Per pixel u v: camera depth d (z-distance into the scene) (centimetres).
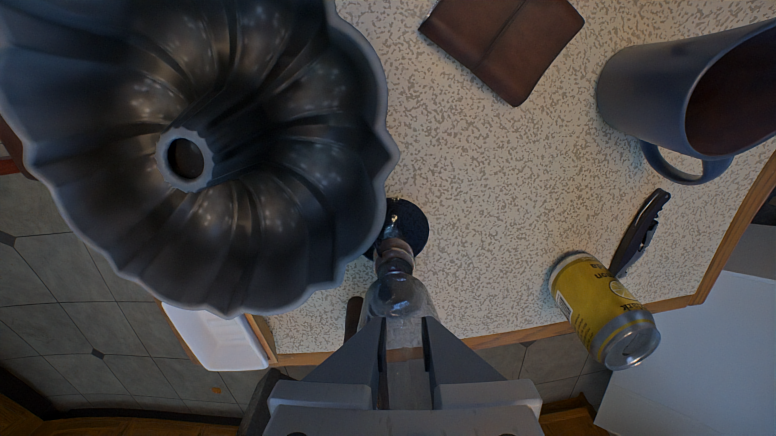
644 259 34.0
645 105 19.8
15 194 108.5
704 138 20.5
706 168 19.8
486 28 21.6
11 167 56.1
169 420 164.3
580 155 28.4
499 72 22.6
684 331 94.9
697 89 22.1
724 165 19.3
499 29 21.7
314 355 39.6
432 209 30.8
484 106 26.5
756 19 23.0
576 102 26.2
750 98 19.1
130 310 136.4
